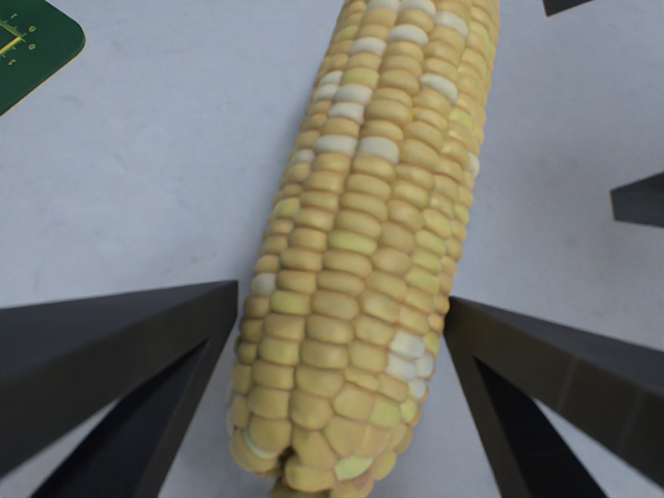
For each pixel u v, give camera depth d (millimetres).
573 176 203
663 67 231
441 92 106
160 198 178
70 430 52
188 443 150
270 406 92
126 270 167
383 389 94
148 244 171
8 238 166
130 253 169
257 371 94
